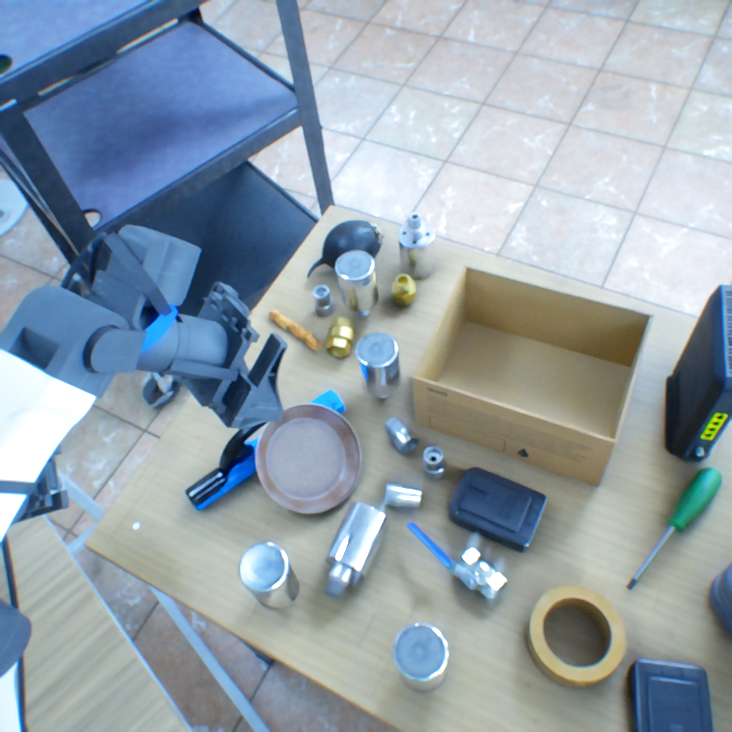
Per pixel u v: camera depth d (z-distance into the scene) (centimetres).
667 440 95.8
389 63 287.5
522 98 266.5
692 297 209.3
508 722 80.1
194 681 166.4
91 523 191.4
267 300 117.7
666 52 271.6
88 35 127.9
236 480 97.7
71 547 174.1
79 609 91.7
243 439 94.5
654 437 96.8
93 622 90.6
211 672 154.5
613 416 98.7
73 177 166.9
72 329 52.3
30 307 54.0
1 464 51.3
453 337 105.9
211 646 170.3
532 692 81.4
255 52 302.2
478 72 277.9
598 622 83.8
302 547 93.9
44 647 89.6
